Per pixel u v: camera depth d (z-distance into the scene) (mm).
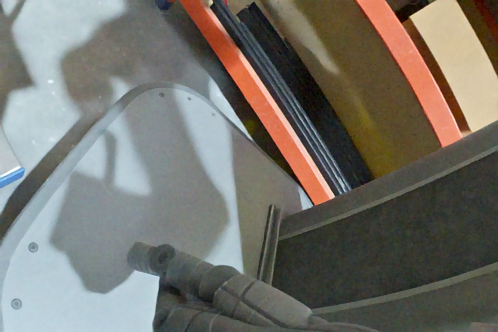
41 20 522
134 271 240
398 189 288
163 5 874
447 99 653
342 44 1253
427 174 269
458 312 165
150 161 310
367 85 1270
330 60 1309
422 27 584
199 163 367
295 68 1102
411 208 260
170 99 379
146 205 282
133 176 285
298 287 303
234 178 406
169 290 110
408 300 203
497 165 208
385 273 236
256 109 863
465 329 155
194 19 842
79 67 562
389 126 1289
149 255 115
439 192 245
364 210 307
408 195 273
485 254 175
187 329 77
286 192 491
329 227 331
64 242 204
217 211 353
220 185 378
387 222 272
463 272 181
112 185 263
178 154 347
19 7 484
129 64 683
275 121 848
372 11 609
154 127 336
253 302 81
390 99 1241
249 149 466
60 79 514
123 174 277
